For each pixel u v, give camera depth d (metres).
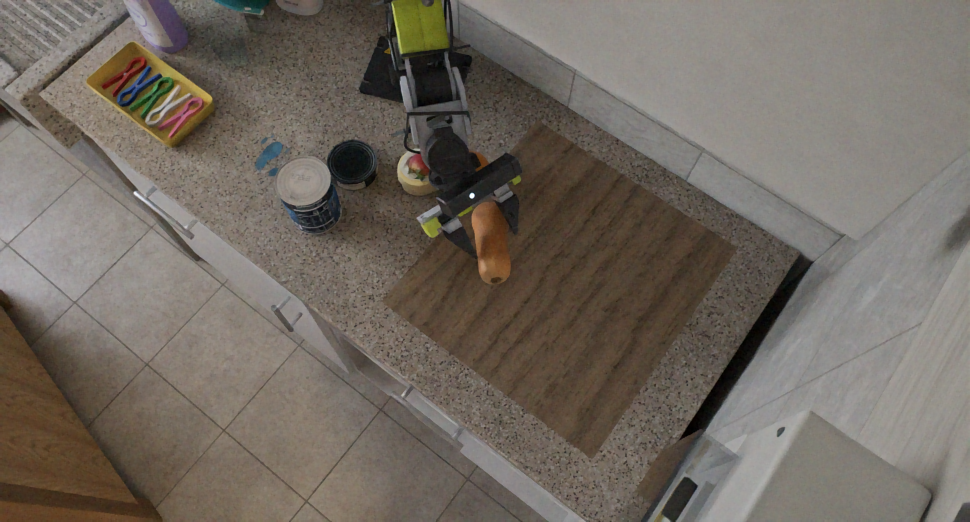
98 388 2.064
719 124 0.655
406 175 1.258
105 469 1.829
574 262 1.244
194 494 1.958
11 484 1.340
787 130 0.608
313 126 1.343
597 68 0.704
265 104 1.361
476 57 1.402
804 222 1.188
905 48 0.482
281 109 1.357
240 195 1.290
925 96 0.501
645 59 0.651
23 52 1.441
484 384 1.166
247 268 1.559
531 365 1.177
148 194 1.403
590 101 1.305
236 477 1.975
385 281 1.231
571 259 1.246
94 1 1.536
